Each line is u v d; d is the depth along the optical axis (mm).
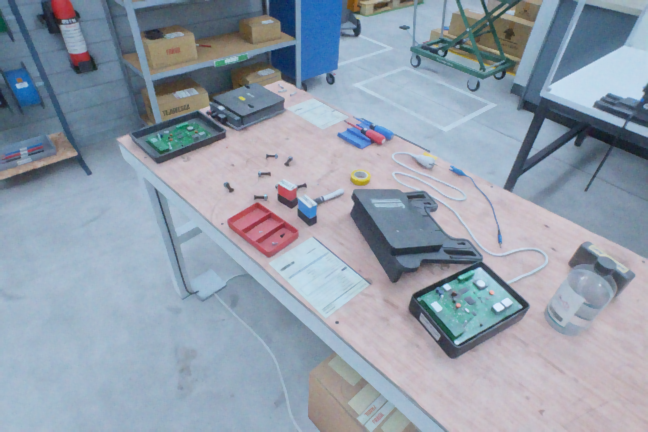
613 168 2855
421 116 3316
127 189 2478
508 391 784
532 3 3837
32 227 2206
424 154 1394
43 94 2480
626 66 2348
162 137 1405
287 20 3190
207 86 3181
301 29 3152
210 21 2926
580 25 2876
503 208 1197
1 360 1640
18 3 2181
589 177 2762
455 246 1029
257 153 1364
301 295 935
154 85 2901
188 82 2853
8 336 1720
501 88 3788
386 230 956
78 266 2017
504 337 873
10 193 2409
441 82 3834
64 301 1861
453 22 4365
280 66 3523
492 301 894
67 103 2593
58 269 1998
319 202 1172
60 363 1640
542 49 3120
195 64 2569
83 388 1569
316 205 1076
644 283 1002
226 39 2923
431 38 4585
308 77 3462
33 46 2159
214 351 1705
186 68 2538
